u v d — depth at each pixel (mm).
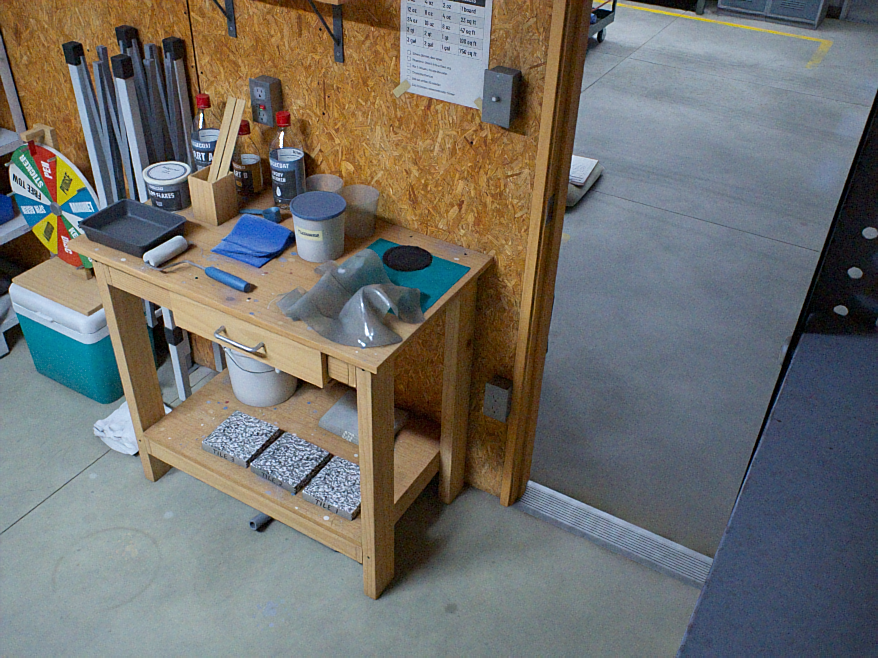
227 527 2323
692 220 3854
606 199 3997
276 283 1871
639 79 5363
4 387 2766
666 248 3640
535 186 1828
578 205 3938
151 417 2342
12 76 2601
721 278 3456
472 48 1750
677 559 2278
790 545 323
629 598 2177
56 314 2559
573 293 3330
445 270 1936
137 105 2087
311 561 2239
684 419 2746
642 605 2161
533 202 1851
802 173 4302
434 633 2075
